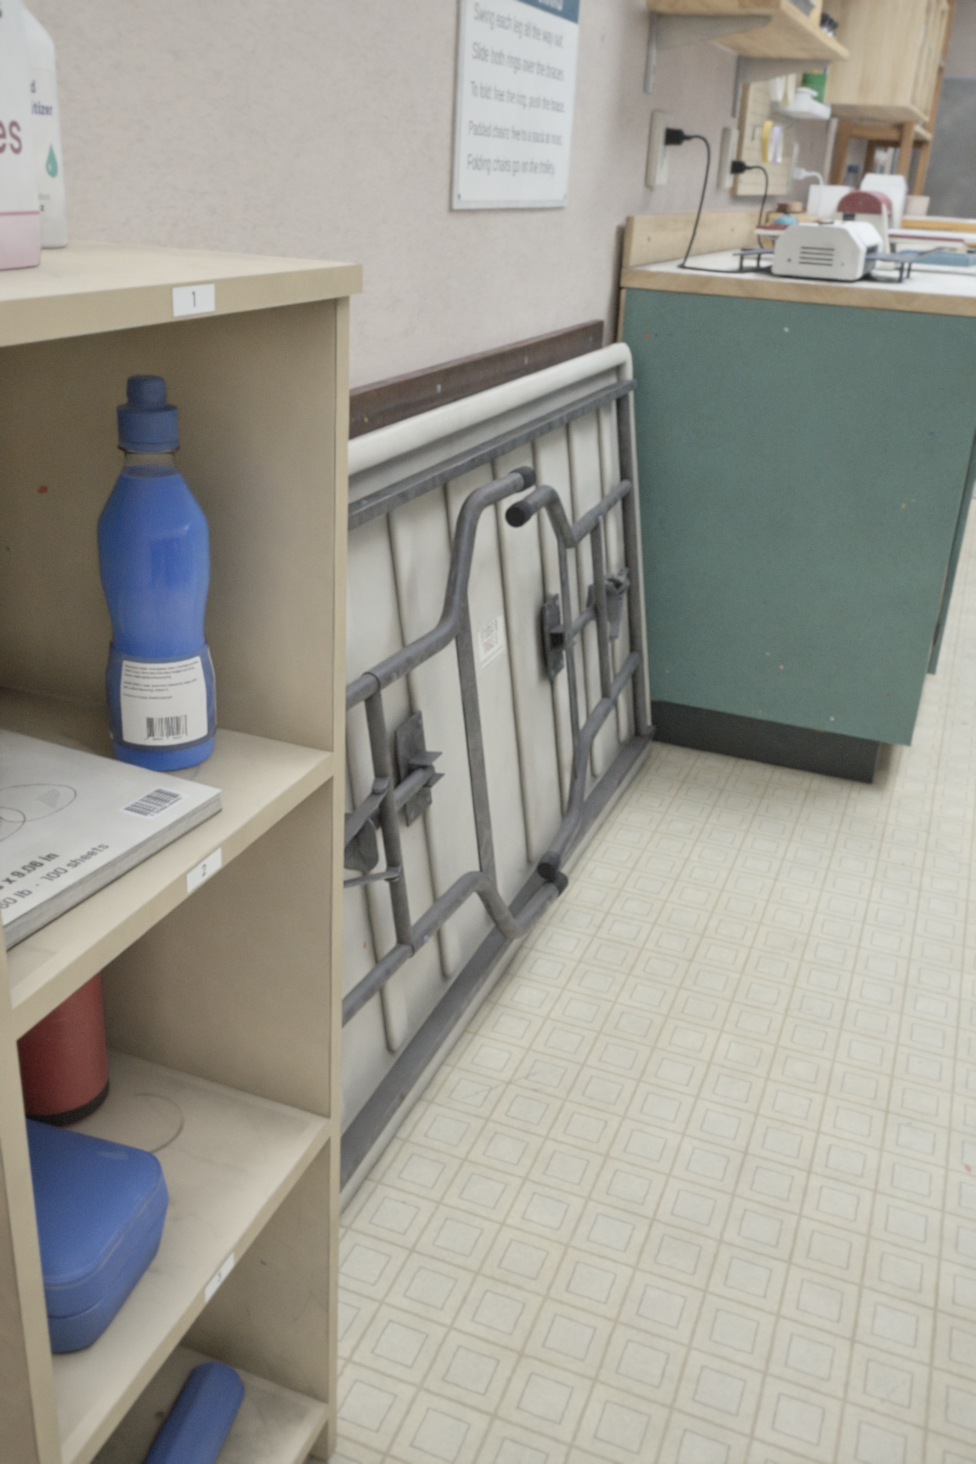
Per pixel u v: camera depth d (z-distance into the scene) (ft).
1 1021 1.859
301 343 2.446
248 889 2.981
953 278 8.086
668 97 7.832
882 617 7.577
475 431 5.486
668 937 6.251
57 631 2.916
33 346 2.669
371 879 4.318
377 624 4.704
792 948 6.218
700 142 8.800
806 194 13.536
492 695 5.799
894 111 12.399
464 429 5.375
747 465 7.551
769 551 7.683
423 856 5.170
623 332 7.540
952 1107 5.198
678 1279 4.314
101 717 2.860
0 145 1.857
